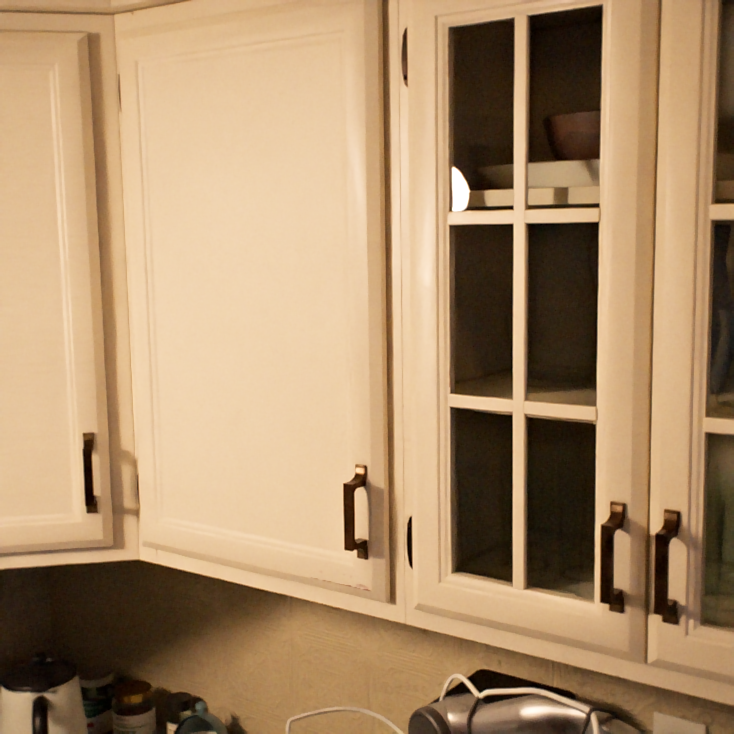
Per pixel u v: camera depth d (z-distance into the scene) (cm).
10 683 169.8
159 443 145.3
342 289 124.3
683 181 98.9
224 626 188.0
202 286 137.4
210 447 140.0
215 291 136.1
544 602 113.0
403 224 120.0
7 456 146.7
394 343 122.6
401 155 119.0
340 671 173.5
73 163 142.5
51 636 217.3
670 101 98.7
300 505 132.0
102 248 146.6
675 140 98.9
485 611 117.1
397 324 122.0
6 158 141.7
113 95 144.3
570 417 108.9
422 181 115.3
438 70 112.9
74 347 145.6
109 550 152.2
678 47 97.8
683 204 99.1
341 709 124.6
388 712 168.6
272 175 128.4
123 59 139.8
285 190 127.5
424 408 118.7
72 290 144.6
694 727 138.6
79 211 143.4
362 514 125.6
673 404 101.9
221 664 189.6
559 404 109.5
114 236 146.7
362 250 121.1
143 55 137.6
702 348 100.2
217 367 137.5
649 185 101.5
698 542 102.8
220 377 137.4
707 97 97.2
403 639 165.2
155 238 141.3
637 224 102.0
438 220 115.0
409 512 124.2
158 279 141.9
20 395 146.0
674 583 104.0
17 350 145.1
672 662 105.2
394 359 122.9
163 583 196.0
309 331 127.9
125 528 152.1
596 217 104.7
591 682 147.1
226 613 187.3
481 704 110.0
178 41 133.7
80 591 210.5
